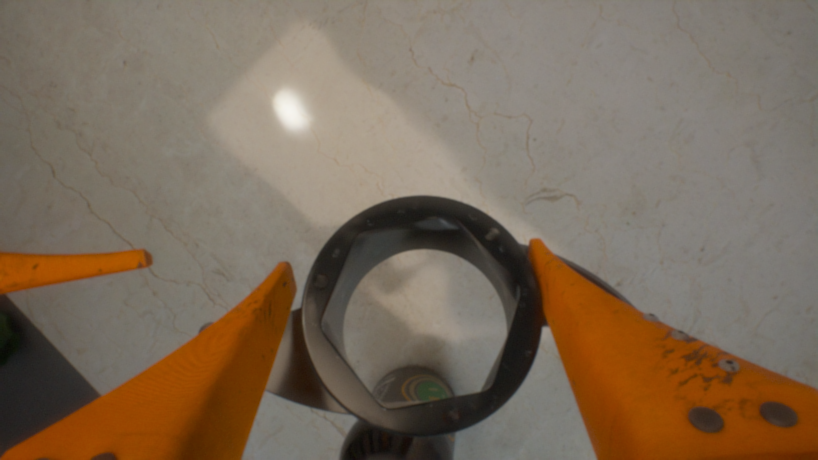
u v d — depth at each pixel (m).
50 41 0.477
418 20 0.440
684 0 0.416
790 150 0.410
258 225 0.459
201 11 0.461
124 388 0.094
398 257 0.446
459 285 0.441
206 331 0.111
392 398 0.352
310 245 0.454
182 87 0.464
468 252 0.163
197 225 0.465
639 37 0.421
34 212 0.483
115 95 0.471
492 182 0.436
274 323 0.127
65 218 0.479
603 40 0.424
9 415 0.491
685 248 0.420
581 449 0.433
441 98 0.439
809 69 0.407
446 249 0.170
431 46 0.439
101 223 0.476
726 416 0.073
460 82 0.437
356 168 0.448
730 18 0.413
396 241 0.161
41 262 0.093
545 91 0.430
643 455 0.072
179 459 0.080
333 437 0.456
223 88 0.460
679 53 0.418
